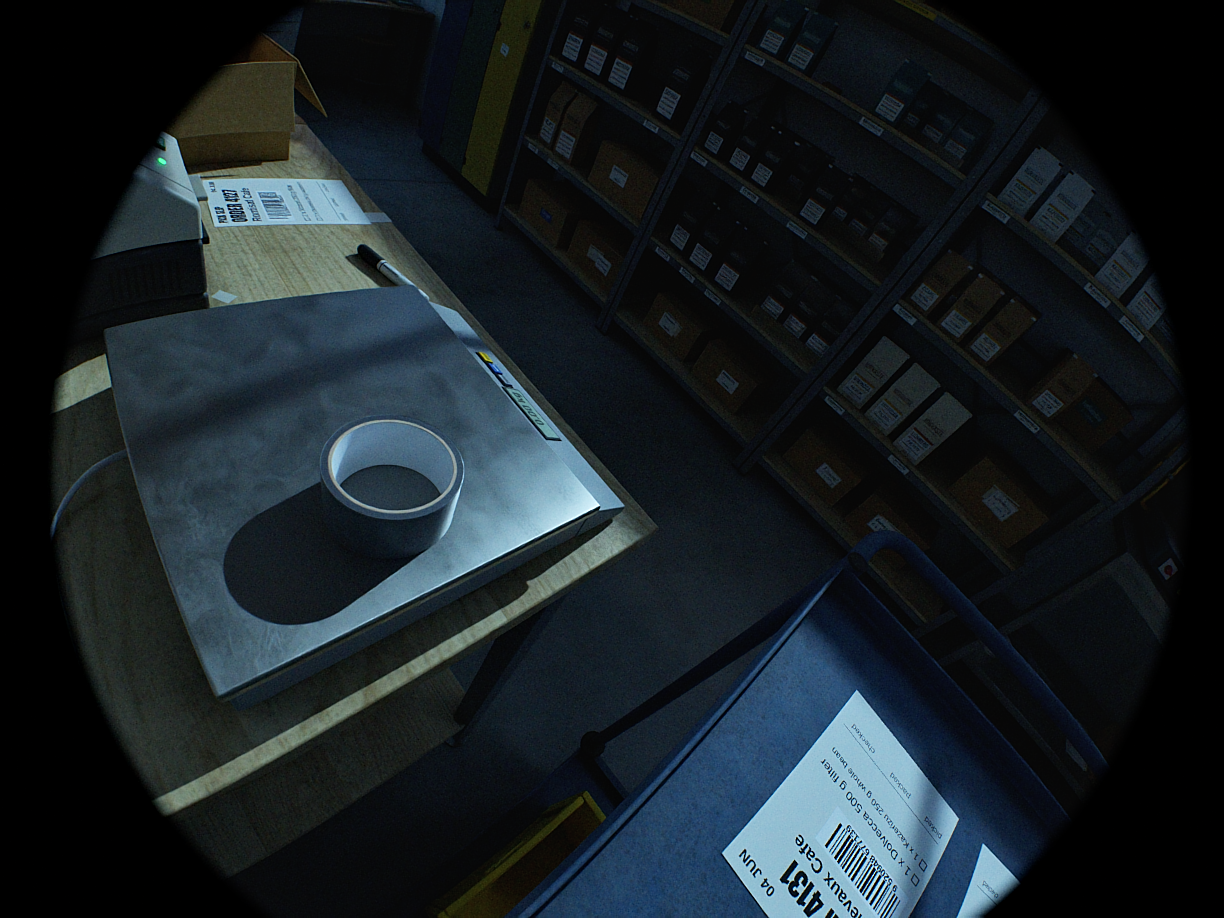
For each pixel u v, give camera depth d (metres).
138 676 0.264
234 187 0.623
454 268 2.360
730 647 0.669
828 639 0.469
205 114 0.561
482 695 0.830
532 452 0.446
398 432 0.353
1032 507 1.532
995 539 1.632
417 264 0.671
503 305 2.318
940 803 0.392
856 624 0.498
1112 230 1.257
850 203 1.788
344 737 0.853
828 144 1.936
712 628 1.601
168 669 0.277
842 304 1.792
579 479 0.480
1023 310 1.387
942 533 2.128
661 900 0.274
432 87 2.809
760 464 2.128
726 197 2.294
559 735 1.203
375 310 0.485
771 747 0.371
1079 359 1.313
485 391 0.473
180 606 0.256
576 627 1.413
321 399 0.390
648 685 1.385
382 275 0.624
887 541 0.547
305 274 0.567
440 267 2.319
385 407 0.411
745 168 1.810
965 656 1.646
